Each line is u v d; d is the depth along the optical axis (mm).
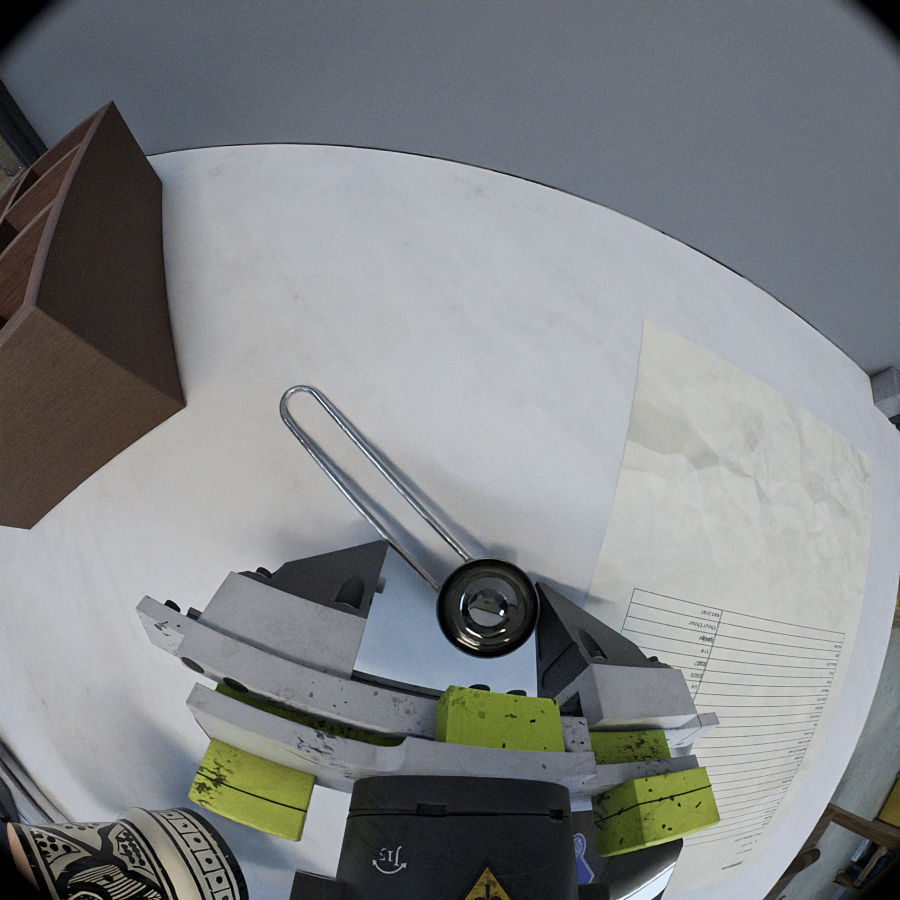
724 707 159
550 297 218
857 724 145
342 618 92
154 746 135
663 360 212
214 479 180
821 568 182
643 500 189
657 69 122
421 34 142
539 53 141
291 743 57
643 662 109
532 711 72
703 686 163
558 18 112
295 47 154
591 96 160
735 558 183
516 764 59
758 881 101
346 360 201
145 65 137
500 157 235
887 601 176
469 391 199
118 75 136
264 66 169
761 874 104
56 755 111
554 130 196
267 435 188
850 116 69
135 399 153
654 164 191
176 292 210
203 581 167
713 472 195
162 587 163
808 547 186
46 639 140
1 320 104
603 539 184
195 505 176
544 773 58
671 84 128
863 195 107
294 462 185
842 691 156
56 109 141
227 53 150
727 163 160
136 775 125
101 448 161
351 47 156
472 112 200
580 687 101
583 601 175
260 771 63
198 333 202
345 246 221
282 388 195
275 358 199
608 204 242
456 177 244
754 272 230
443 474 188
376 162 247
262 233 224
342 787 72
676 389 207
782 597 177
